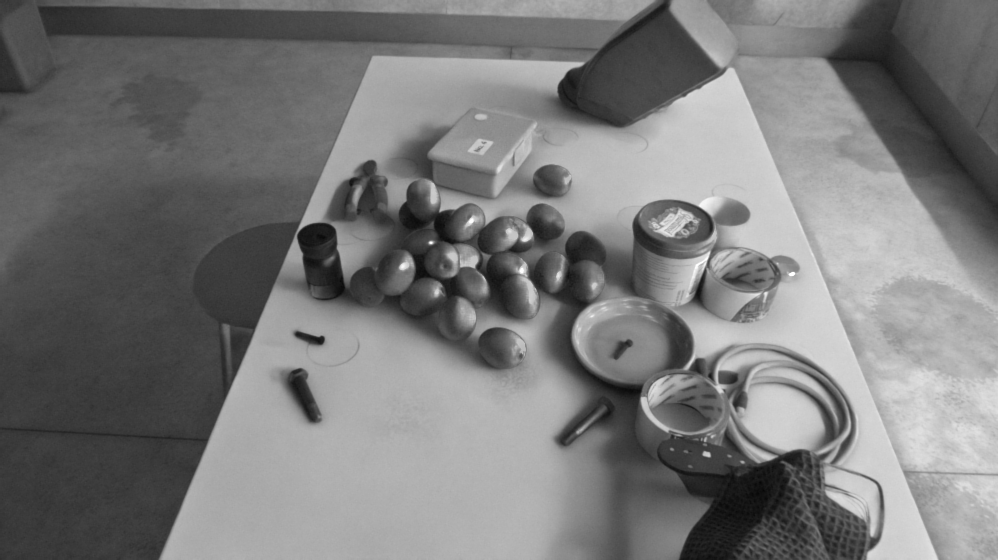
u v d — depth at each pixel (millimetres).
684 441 808
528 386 934
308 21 3451
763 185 1286
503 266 1042
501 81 1570
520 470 840
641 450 863
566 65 1634
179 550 759
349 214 1160
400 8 3397
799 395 929
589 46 3470
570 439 861
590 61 1353
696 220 1017
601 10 3361
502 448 863
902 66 3235
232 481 823
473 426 886
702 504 810
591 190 1266
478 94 1524
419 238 1080
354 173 1296
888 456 860
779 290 1079
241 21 3464
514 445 866
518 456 854
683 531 785
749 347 982
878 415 906
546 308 1043
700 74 1209
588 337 991
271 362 958
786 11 3322
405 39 3488
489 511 800
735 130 1429
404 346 984
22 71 3027
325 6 3405
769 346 982
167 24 3487
